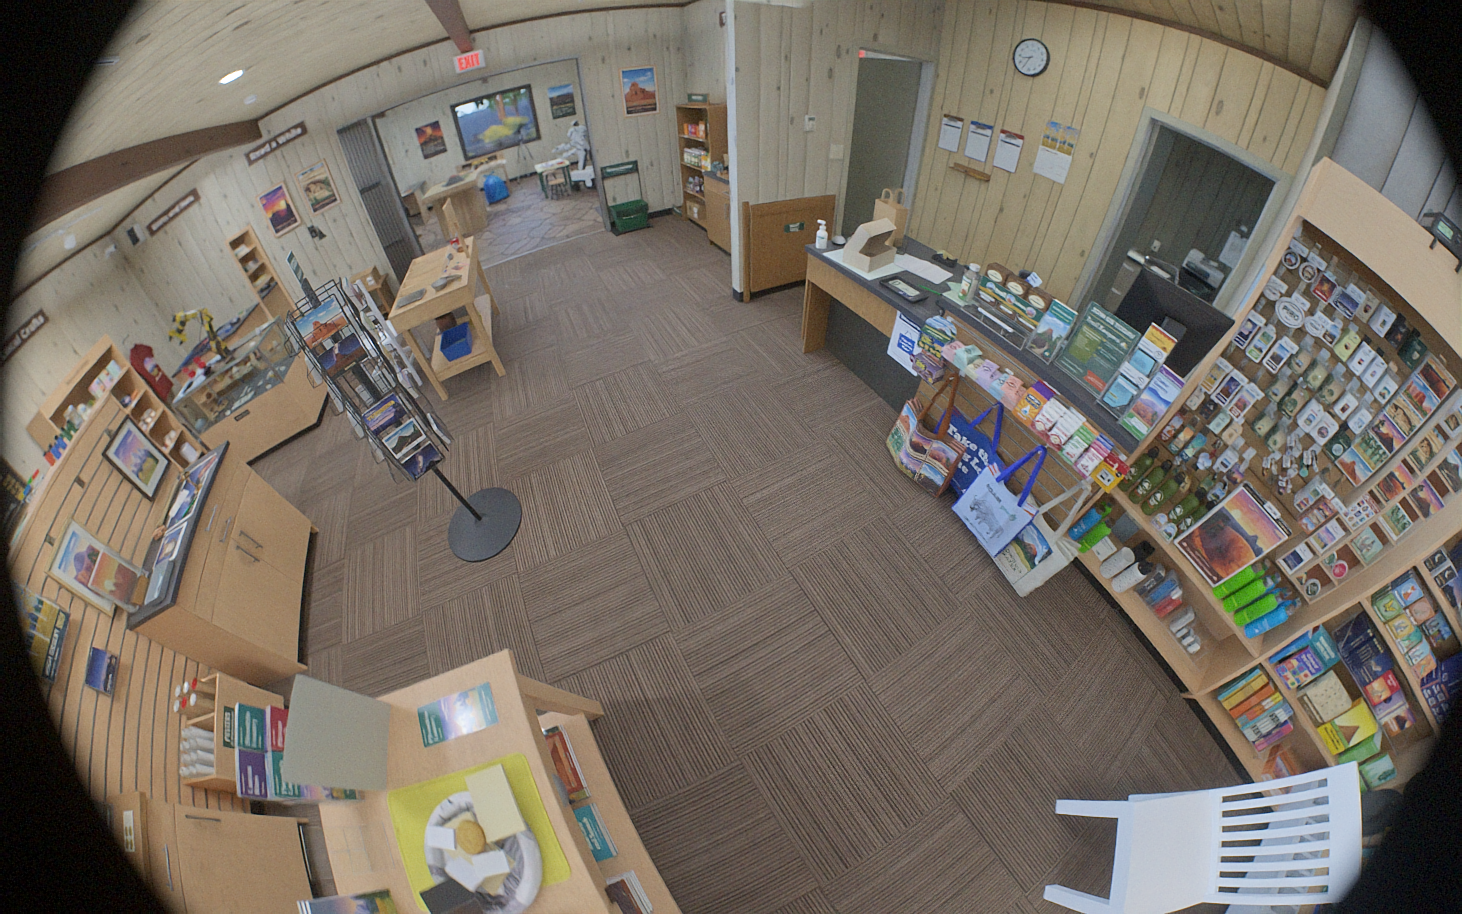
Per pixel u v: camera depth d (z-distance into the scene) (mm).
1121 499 1454
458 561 1795
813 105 2410
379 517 1935
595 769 1071
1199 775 873
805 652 1568
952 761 1216
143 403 1430
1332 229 364
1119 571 1478
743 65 2010
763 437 2368
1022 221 2640
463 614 1609
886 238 2093
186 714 542
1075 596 1629
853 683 1470
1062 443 1227
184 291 1862
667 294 3510
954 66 2378
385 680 1327
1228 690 932
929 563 1820
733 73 2042
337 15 894
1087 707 1260
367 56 1807
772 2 1747
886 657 1536
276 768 360
